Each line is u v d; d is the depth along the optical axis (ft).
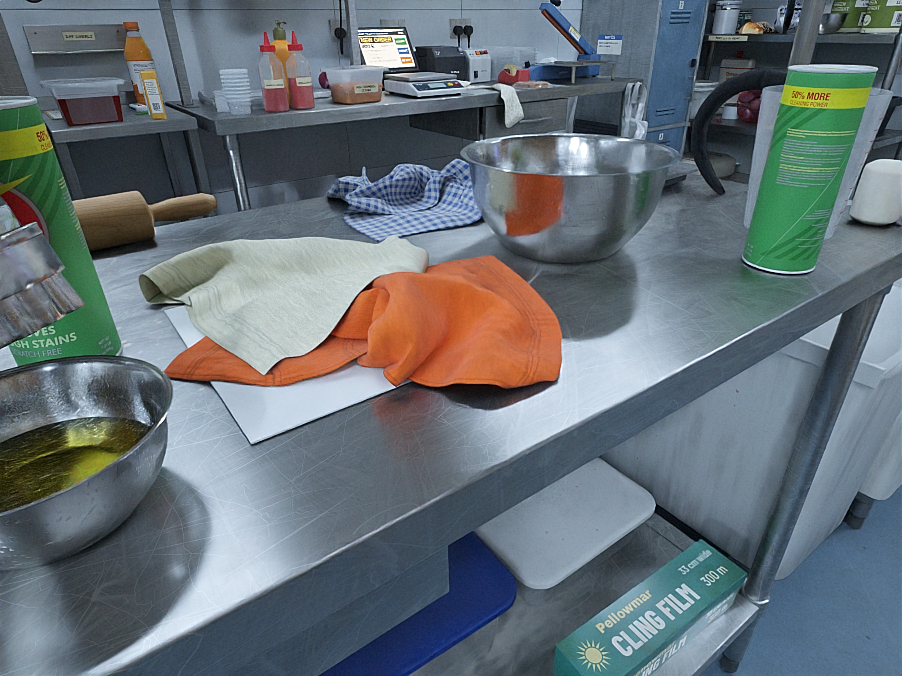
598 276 1.810
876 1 8.201
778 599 4.109
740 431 3.519
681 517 4.186
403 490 0.990
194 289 1.700
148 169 6.531
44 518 0.757
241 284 1.651
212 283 1.688
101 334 1.342
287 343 1.380
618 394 1.236
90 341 1.318
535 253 1.879
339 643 1.333
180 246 2.114
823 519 3.648
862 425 3.127
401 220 2.286
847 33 9.023
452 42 8.163
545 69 7.768
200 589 0.821
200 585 0.827
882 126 9.107
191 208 2.220
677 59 8.891
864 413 3.026
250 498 0.978
